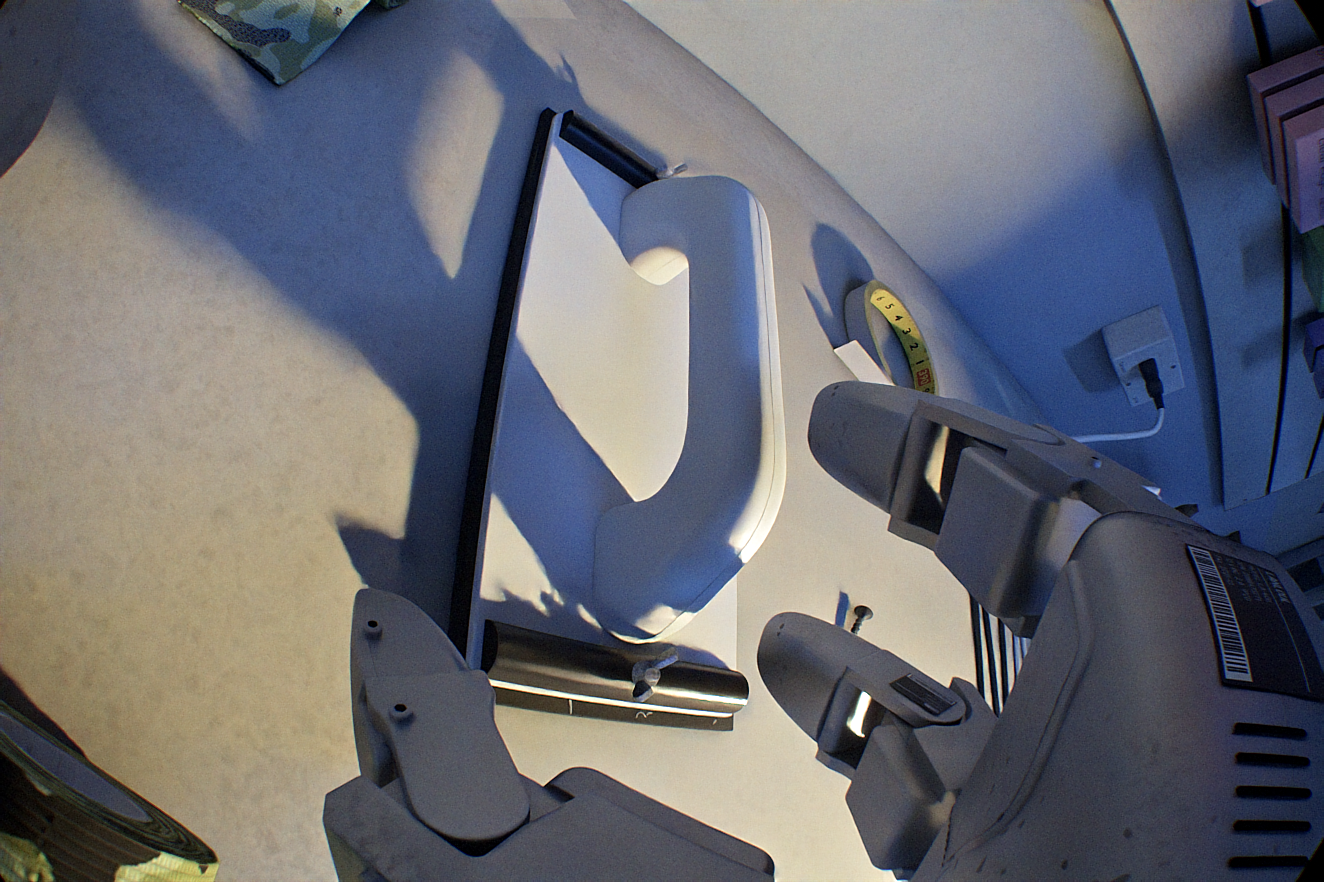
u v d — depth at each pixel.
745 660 0.220
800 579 0.256
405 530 0.153
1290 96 0.215
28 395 0.094
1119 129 0.347
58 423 0.099
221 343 0.131
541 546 0.170
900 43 0.325
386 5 0.181
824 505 0.283
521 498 0.170
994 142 0.381
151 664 0.101
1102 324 0.546
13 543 0.086
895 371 0.385
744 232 0.192
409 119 0.187
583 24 0.273
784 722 0.225
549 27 0.254
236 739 0.109
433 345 0.173
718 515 0.160
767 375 0.174
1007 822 0.051
